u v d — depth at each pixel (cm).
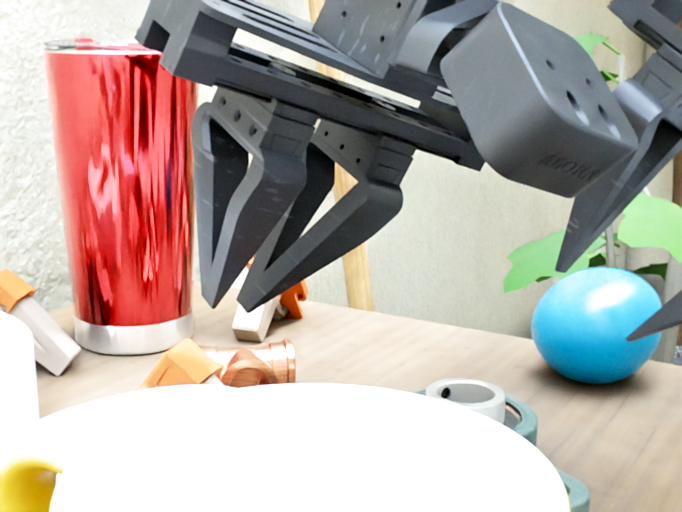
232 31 28.8
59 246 65.4
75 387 49.0
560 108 24.5
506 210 145.7
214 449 19.8
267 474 20.4
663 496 37.9
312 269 37.0
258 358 45.7
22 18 60.0
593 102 26.5
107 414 31.4
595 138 25.4
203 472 19.7
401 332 58.5
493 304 146.3
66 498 15.4
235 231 33.2
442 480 19.4
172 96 50.7
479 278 139.3
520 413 39.8
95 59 48.7
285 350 47.5
